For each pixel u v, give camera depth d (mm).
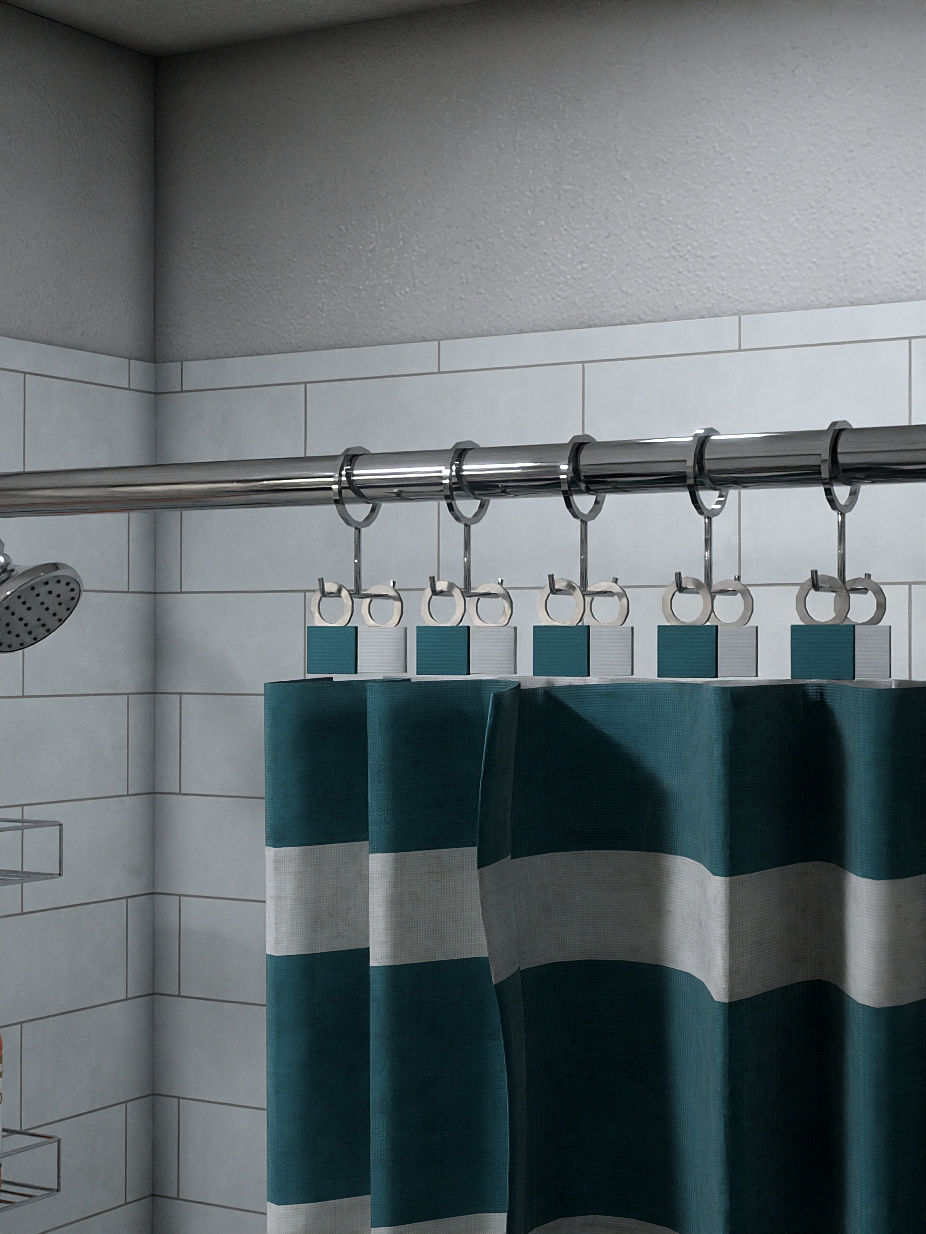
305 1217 963
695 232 1858
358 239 2038
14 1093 1970
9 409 1968
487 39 1968
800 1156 867
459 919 936
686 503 1851
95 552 2070
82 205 2069
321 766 965
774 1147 852
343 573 2033
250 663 2087
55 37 2037
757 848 841
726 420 1833
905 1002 817
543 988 932
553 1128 935
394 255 2017
